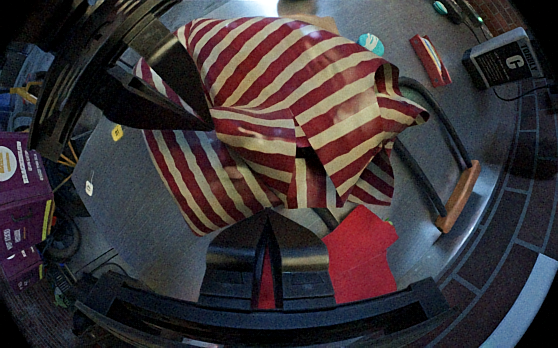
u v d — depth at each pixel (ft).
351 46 0.410
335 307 0.171
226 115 0.434
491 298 0.272
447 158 0.775
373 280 0.749
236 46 0.471
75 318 2.711
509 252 0.322
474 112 0.749
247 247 0.228
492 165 0.694
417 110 0.488
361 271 0.752
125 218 0.757
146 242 0.773
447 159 0.776
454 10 0.523
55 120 0.178
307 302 0.177
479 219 0.623
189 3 3.134
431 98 0.684
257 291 0.293
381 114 0.445
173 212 0.760
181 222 0.766
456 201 0.720
